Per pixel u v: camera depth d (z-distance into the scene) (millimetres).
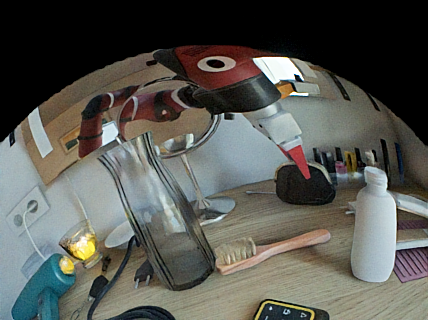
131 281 378
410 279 215
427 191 317
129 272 397
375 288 230
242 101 180
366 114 282
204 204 425
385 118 256
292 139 236
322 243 299
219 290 302
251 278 298
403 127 208
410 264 225
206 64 110
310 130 374
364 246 206
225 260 312
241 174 471
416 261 225
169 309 309
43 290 376
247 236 355
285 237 328
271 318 241
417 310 193
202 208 426
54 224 486
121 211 506
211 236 384
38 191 394
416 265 221
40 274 373
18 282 589
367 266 222
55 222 483
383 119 266
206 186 489
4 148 216
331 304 239
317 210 351
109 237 487
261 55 76
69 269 415
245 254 298
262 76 139
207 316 282
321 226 322
